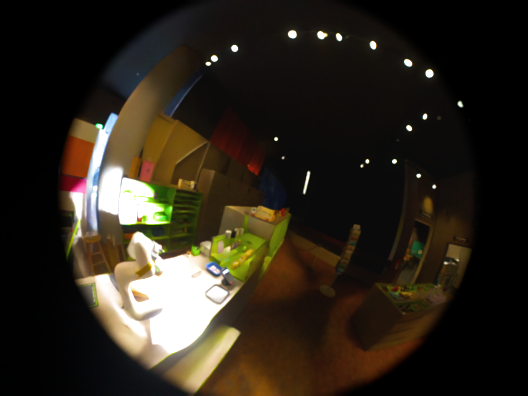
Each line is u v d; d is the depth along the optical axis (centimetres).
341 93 152.7
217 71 154.0
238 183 352.6
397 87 57.7
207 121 254.4
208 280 72.1
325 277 257.1
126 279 11.0
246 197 430.5
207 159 272.4
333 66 98.9
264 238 148.1
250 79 182.9
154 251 36.6
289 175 1054.4
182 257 82.8
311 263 338.1
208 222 264.7
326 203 806.4
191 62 96.3
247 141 472.7
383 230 275.3
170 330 15.3
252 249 147.6
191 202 225.1
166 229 162.2
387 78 57.8
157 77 64.4
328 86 150.3
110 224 65.4
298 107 249.7
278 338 74.4
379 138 210.8
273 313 121.2
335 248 575.3
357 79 100.3
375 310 69.1
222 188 286.6
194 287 57.7
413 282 120.2
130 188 94.3
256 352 49.2
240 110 319.5
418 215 161.9
